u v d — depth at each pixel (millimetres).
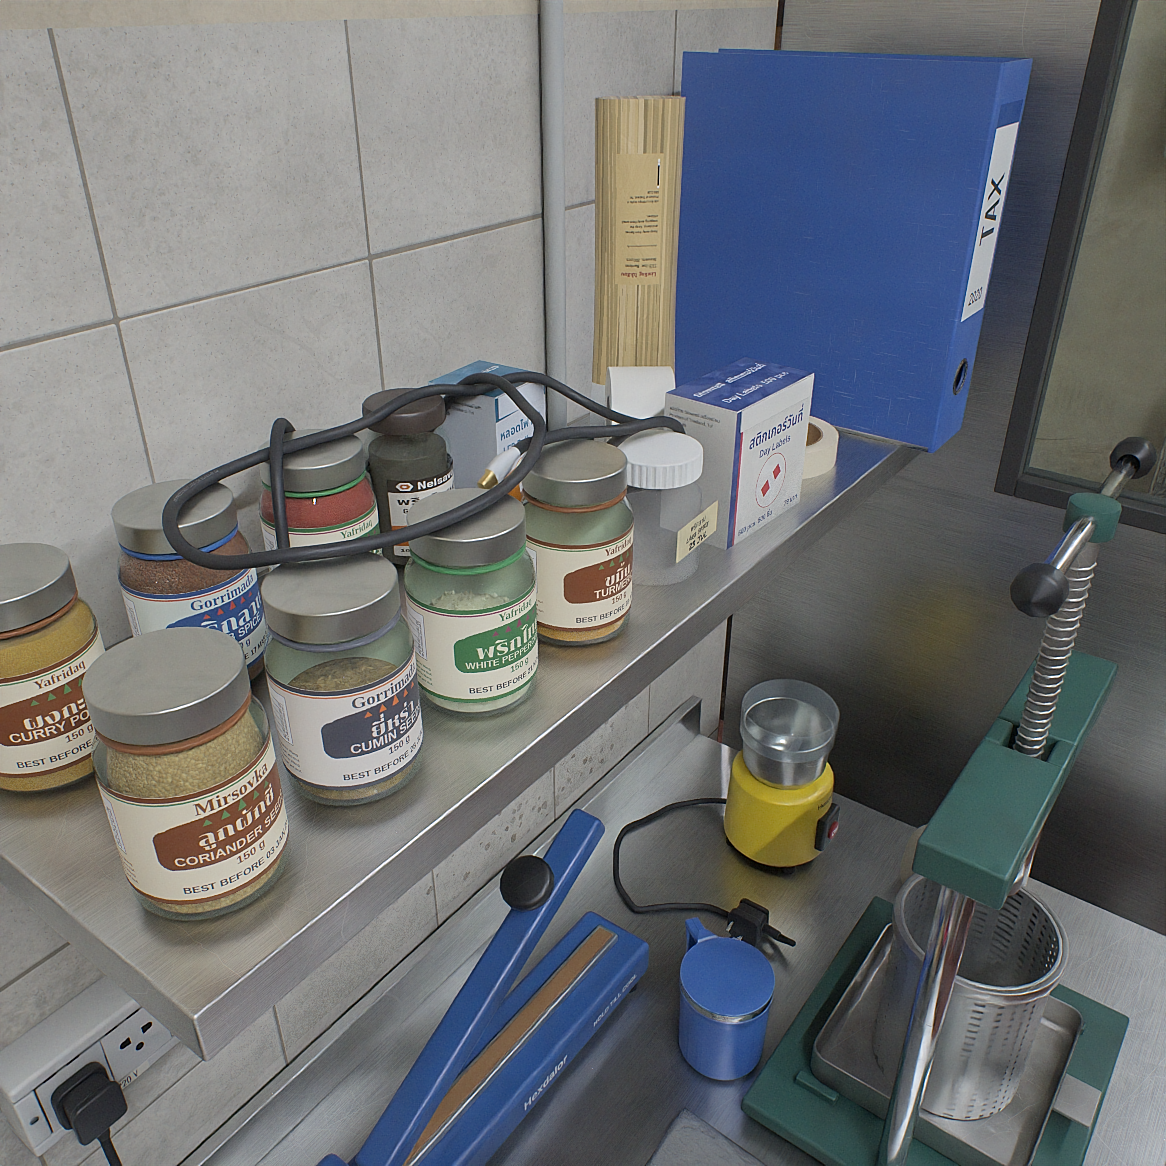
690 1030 949
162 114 586
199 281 636
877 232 886
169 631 464
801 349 973
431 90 739
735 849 1224
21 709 513
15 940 671
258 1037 900
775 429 775
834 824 1171
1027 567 593
